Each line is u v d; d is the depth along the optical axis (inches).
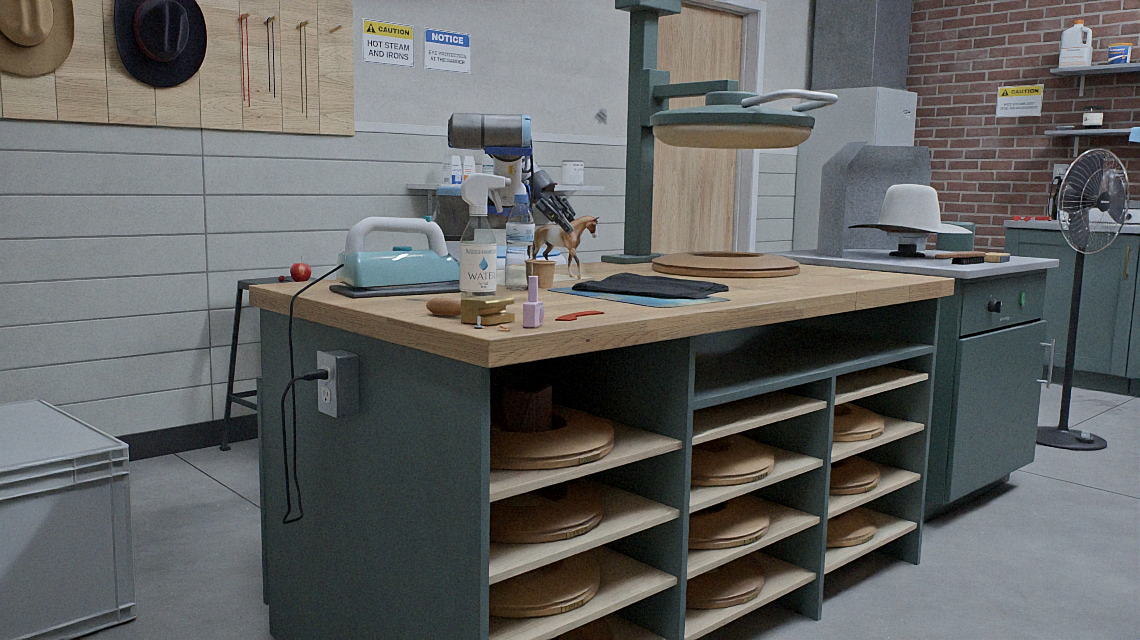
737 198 224.36
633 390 73.78
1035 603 91.43
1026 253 195.29
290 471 76.53
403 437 62.97
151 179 128.35
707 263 92.16
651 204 107.18
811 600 87.09
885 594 92.83
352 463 68.59
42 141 118.70
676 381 70.32
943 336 108.12
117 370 128.30
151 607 87.21
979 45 221.33
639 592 69.20
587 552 73.59
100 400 127.26
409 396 61.96
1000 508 118.27
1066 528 111.73
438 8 156.70
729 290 80.98
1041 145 213.00
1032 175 214.96
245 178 137.34
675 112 90.78
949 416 108.42
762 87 219.63
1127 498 122.98
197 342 135.39
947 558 102.08
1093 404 176.22
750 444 83.70
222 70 132.44
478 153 165.85
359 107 148.85
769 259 94.98
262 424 79.78
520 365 81.30
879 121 217.57
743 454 80.42
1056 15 208.29
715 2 205.74
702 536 77.42
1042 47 211.07
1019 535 109.21
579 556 71.70
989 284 111.19
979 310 110.13
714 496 74.35
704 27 210.07
